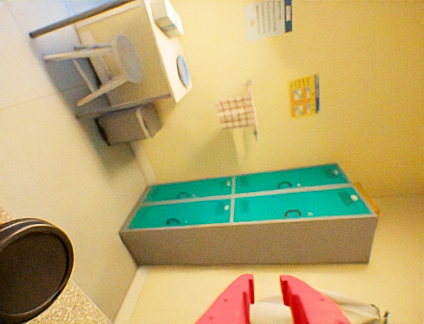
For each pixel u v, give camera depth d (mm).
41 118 1185
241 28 1383
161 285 1664
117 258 1614
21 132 1073
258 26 1363
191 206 1702
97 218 1477
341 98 1511
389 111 1508
